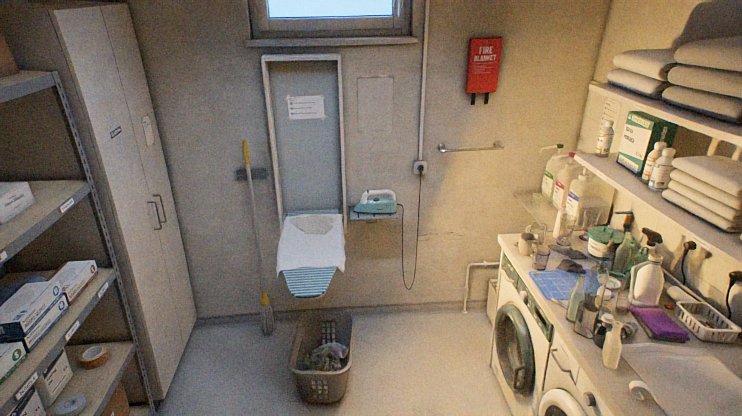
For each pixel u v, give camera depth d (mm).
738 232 1707
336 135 2853
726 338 1867
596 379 1709
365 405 2751
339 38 2648
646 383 1682
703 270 2085
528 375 2327
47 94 1978
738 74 1627
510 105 2862
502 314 2600
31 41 1897
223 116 2769
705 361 1786
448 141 2930
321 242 2643
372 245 3213
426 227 3181
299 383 2711
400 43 2638
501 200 3133
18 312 1794
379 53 2678
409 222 3156
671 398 1635
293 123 2804
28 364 1757
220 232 3088
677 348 1834
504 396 2802
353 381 2908
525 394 2436
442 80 2768
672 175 1894
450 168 3009
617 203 2621
